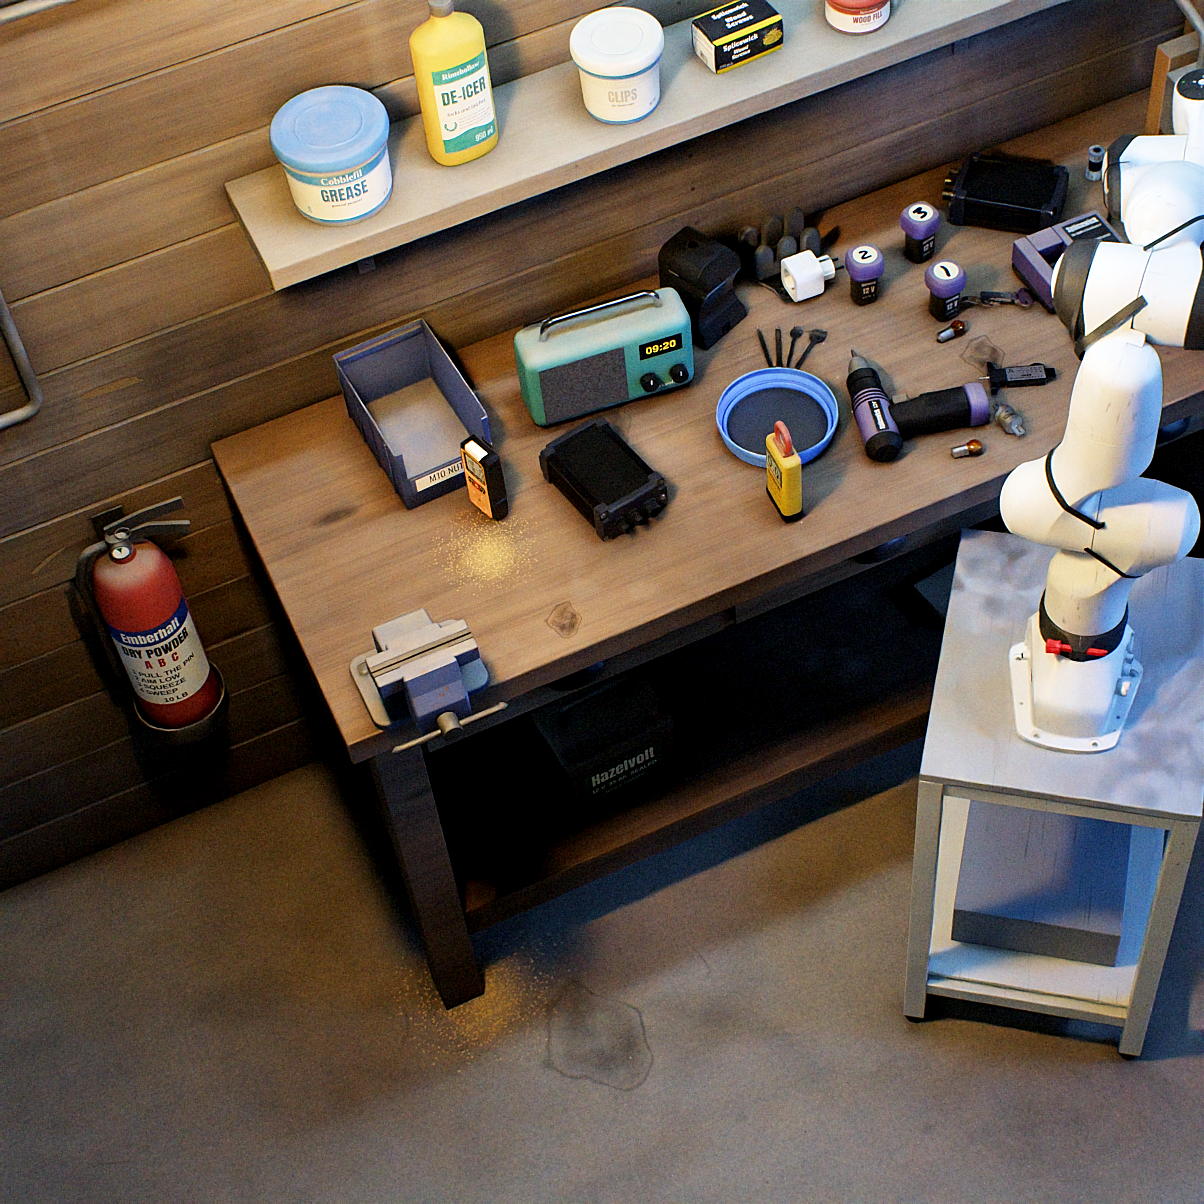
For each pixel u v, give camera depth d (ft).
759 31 9.784
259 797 12.905
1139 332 8.449
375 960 12.166
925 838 10.196
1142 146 9.500
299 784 12.940
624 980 11.967
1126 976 11.206
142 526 10.540
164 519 11.014
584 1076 11.632
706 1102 11.485
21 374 9.877
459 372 10.916
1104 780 9.686
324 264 9.383
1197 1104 11.264
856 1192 11.116
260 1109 11.661
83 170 9.307
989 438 10.369
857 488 10.241
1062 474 8.941
